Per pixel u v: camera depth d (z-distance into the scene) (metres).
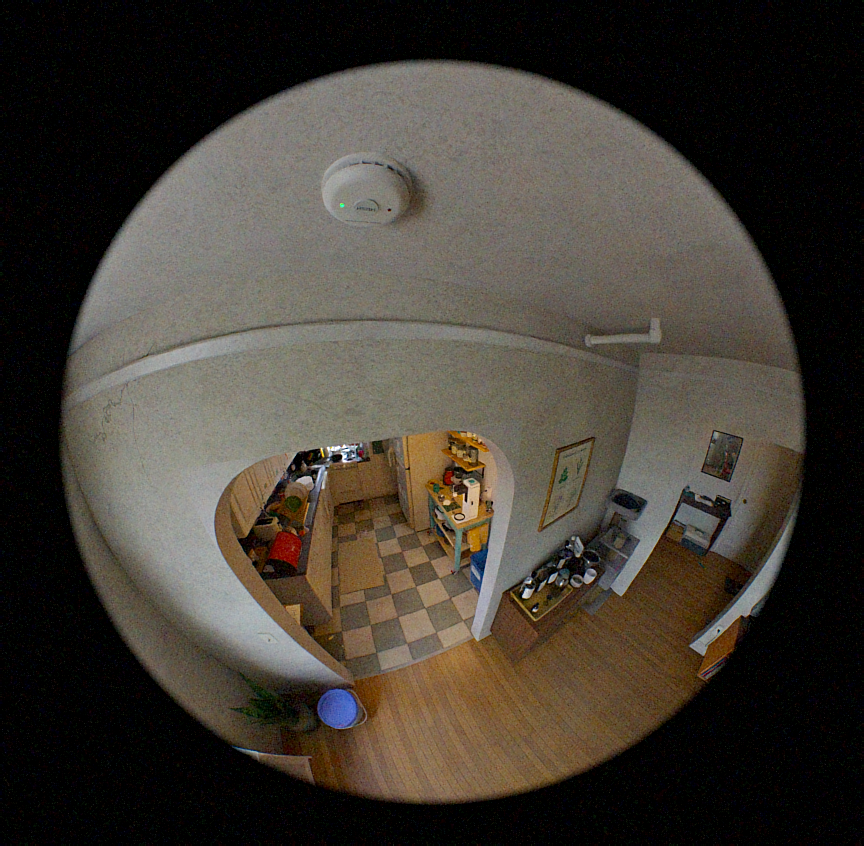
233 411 0.384
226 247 0.188
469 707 0.769
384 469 3.735
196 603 0.378
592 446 1.071
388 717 0.688
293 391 0.440
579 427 0.976
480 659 1.168
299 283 0.375
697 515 1.582
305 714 0.505
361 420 0.529
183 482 0.342
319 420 0.484
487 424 0.699
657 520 1.185
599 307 0.568
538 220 0.229
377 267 0.412
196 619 0.374
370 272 0.433
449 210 0.230
